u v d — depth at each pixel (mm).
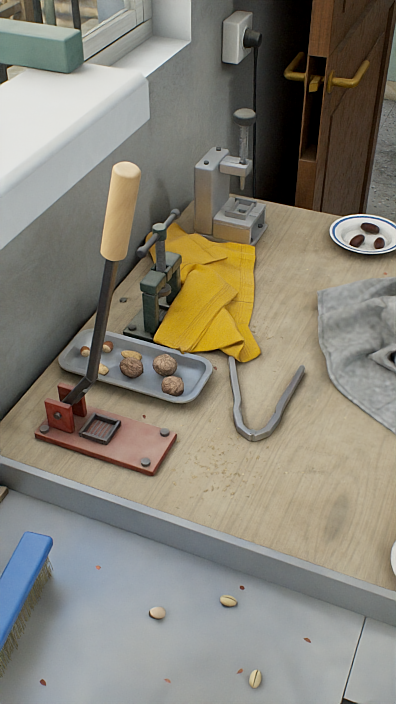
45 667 829
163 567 924
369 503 998
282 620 871
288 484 1022
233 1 1629
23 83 544
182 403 1139
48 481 965
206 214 1446
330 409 1129
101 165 1275
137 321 1269
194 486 1019
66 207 1204
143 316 1228
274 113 2113
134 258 1493
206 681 817
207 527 908
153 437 1070
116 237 836
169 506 994
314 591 883
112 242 841
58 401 1053
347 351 1183
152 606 885
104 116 517
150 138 1423
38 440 1082
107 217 826
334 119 1846
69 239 1239
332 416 1118
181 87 1494
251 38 1623
